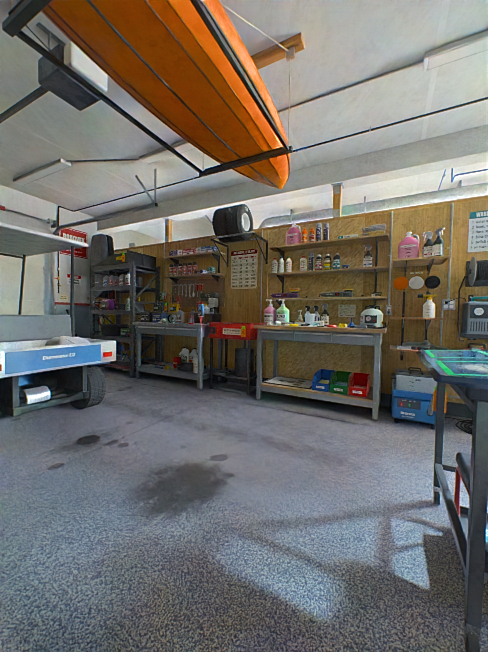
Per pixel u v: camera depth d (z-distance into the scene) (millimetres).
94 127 2814
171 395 3431
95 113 2617
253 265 3931
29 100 2242
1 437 2203
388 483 1679
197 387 3741
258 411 2910
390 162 3060
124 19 1103
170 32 1144
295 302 3657
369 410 3003
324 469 1821
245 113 1612
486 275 2546
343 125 2721
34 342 2682
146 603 957
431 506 1480
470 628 816
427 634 878
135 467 1806
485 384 764
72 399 2499
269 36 1869
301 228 3596
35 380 2702
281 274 3510
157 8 1066
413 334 3038
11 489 1559
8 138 3017
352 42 1900
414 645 848
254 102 1563
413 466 1878
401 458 1983
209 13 1128
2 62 2099
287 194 3690
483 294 2750
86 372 2621
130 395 3401
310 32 1838
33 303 4503
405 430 2482
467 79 2176
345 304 3363
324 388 2990
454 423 2670
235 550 1180
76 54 1788
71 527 1291
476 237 2764
